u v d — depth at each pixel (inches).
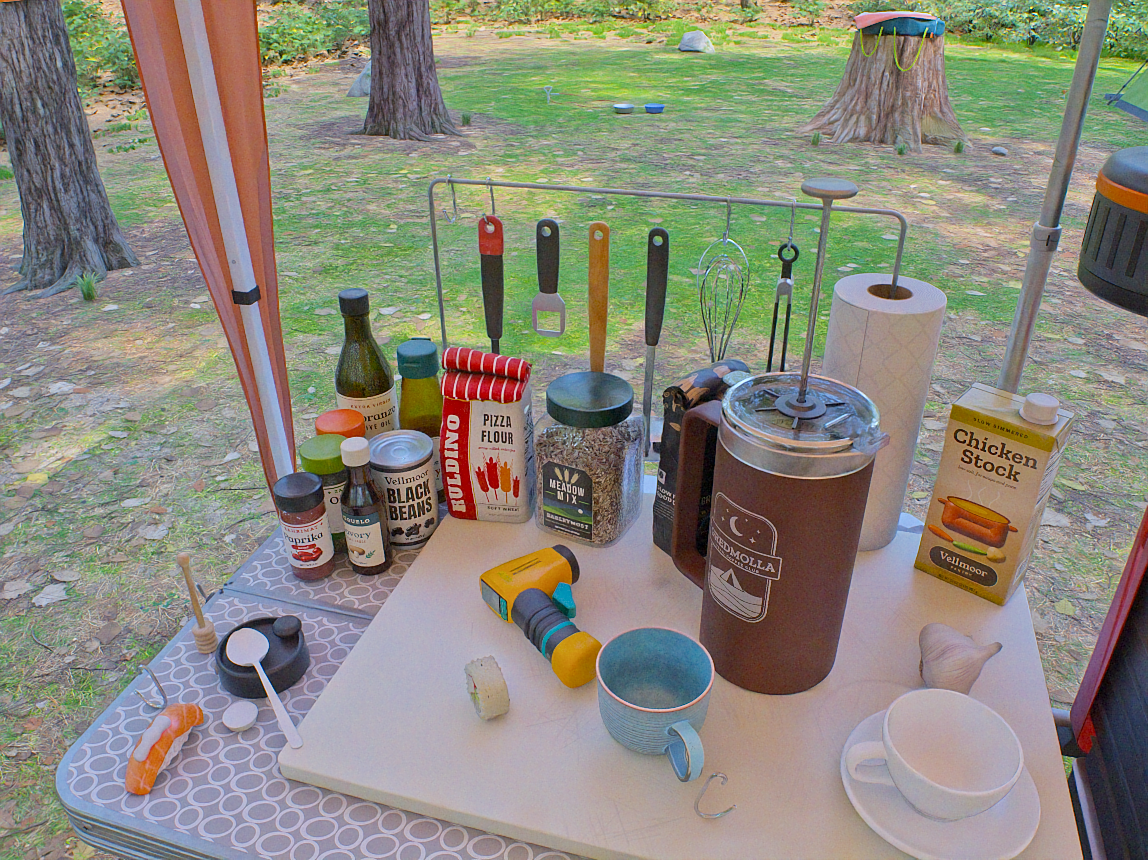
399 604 33.77
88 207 155.65
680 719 25.73
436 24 567.11
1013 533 31.83
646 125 274.47
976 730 25.93
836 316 32.79
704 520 34.99
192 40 52.70
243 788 27.28
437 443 39.28
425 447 37.18
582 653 29.31
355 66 401.30
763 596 27.60
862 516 27.20
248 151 57.97
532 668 30.83
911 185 211.31
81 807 26.53
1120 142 258.59
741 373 28.63
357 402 38.67
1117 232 26.88
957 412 31.64
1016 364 33.10
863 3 551.75
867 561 35.82
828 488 25.38
